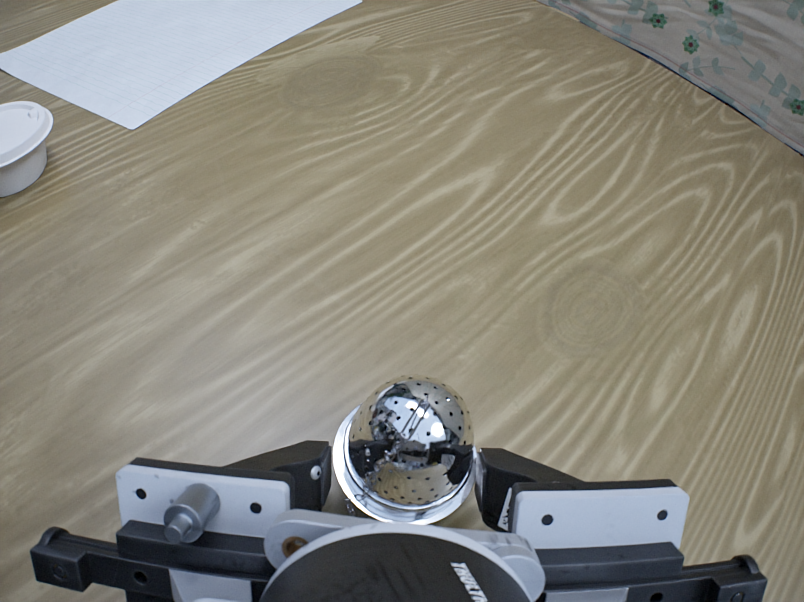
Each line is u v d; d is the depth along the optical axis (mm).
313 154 339
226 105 363
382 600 71
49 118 287
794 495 233
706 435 250
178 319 248
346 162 339
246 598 104
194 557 112
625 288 306
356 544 89
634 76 503
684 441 246
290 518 102
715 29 478
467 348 263
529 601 91
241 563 112
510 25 529
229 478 122
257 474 126
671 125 449
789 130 476
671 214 360
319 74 405
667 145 423
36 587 161
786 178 436
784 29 430
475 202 332
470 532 105
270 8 477
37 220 272
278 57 415
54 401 210
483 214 326
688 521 219
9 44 397
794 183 434
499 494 169
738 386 272
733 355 286
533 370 260
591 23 570
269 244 286
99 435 205
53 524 178
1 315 230
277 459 168
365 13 495
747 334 299
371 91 398
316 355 248
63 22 431
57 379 217
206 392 227
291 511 105
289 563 93
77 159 308
